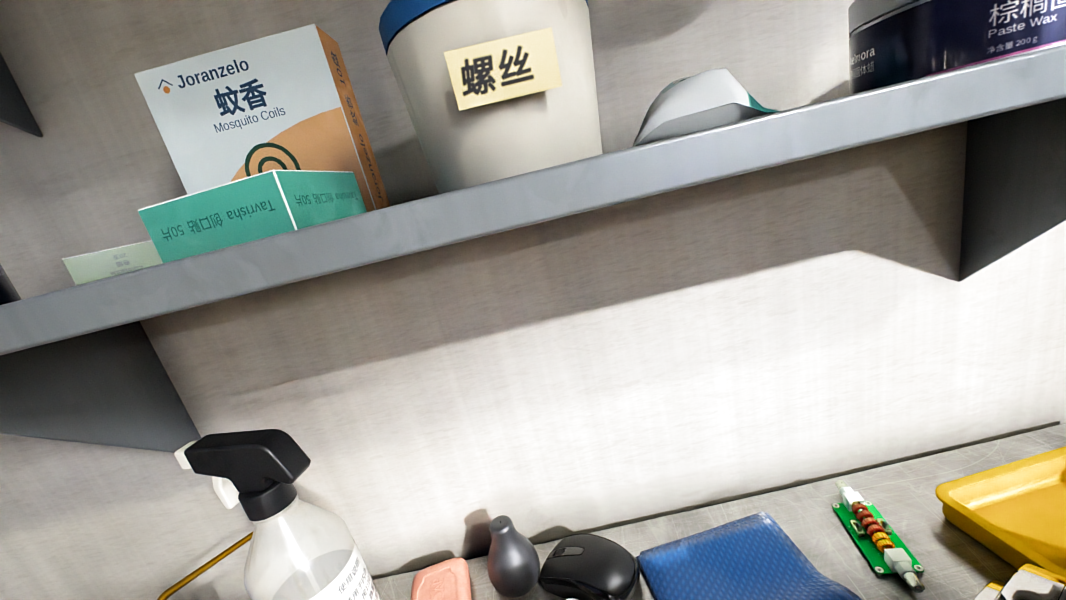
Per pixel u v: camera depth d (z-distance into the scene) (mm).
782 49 368
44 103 356
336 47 297
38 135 361
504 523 426
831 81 377
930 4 212
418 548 506
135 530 484
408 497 485
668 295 428
